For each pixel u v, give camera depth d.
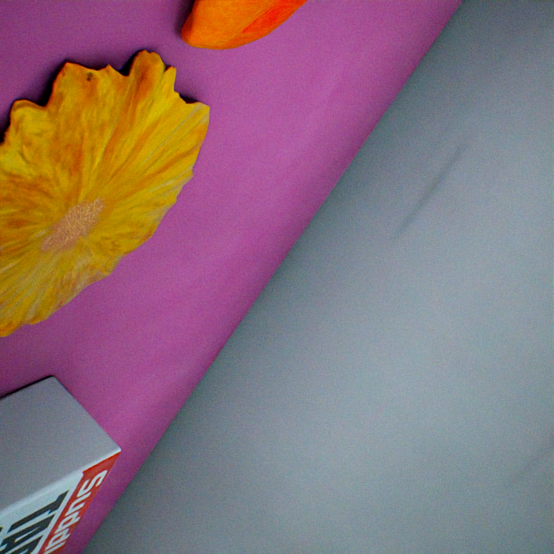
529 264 0.389
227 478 0.462
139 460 0.466
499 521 0.410
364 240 0.416
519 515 0.406
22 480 0.326
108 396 0.399
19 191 0.265
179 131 0.295
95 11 0.249
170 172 0.305
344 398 0.431
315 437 0.439
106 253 0.313
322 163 0.389
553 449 0.396
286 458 0.447
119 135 0.277
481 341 0.401
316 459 0.441
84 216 0.291
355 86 0.365
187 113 0.290
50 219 0.280
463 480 0.414
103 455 0.343
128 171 0.289
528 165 0.383
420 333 0.412
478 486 0.411
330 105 0.362
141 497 0.484
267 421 0.448
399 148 0.404
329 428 0.436
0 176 0.257
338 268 0.423
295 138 0.361
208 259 0.378
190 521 0.474
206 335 0.423
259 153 0.351
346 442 0.433
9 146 0.252
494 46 0.382
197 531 0.473
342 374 0.429
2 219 0.268
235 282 0.408
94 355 0.368
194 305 0.396
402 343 0.416
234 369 0.451
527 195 0.385
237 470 0.459
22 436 0.336
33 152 0.260
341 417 0.433
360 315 0.422
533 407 0.397
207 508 0.469
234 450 0.458
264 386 0.446
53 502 0.337
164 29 0.271
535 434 0.398
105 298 0.346
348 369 0.428
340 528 0.441
